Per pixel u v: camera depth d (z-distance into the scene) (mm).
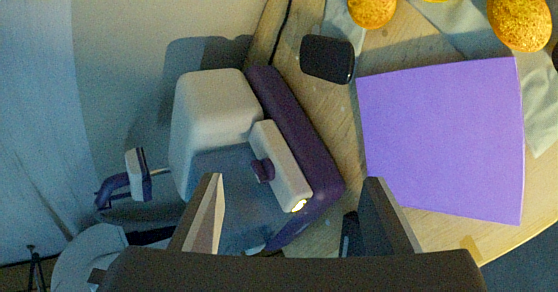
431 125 313
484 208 268
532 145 215
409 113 336
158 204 1096
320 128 504
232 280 63
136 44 503
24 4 286
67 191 752
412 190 355
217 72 490
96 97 554
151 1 440
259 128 454
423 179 338
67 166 670
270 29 566
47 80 441
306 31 479
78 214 882
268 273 66
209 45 598
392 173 379
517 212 231
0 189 562
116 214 1009
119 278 61
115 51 489
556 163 192
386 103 363
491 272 961
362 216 129
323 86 476
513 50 210
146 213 1113
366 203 124
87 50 449
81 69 474
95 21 410
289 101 507
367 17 330
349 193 474
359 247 440
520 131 217
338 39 402
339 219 507
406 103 336
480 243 286
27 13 304
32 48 365
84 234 834
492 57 234
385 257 69
